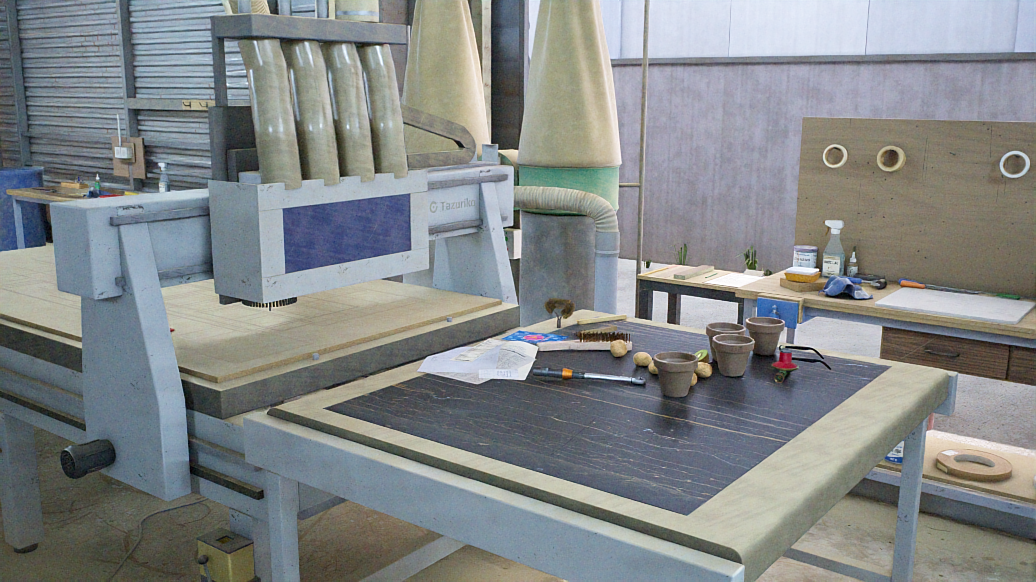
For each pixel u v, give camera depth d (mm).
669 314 4903
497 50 5656
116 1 7521
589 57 4402
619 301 7761
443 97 4868
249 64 2597
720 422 2297
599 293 4274
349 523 3795
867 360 2832
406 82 4953
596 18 4472
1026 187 3876
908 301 3790
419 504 2046
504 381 2609
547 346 2905
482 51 5453
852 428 2264
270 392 2709
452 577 3379
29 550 3546
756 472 2002
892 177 4184
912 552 2918
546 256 4553
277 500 2348
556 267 4541
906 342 3741
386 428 2249
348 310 3423
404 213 3142
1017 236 3925
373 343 3054
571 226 4492
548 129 4413
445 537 3263
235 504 2618
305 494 2621
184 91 7347
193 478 2722
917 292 3959
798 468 2024
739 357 2633
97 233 2484
